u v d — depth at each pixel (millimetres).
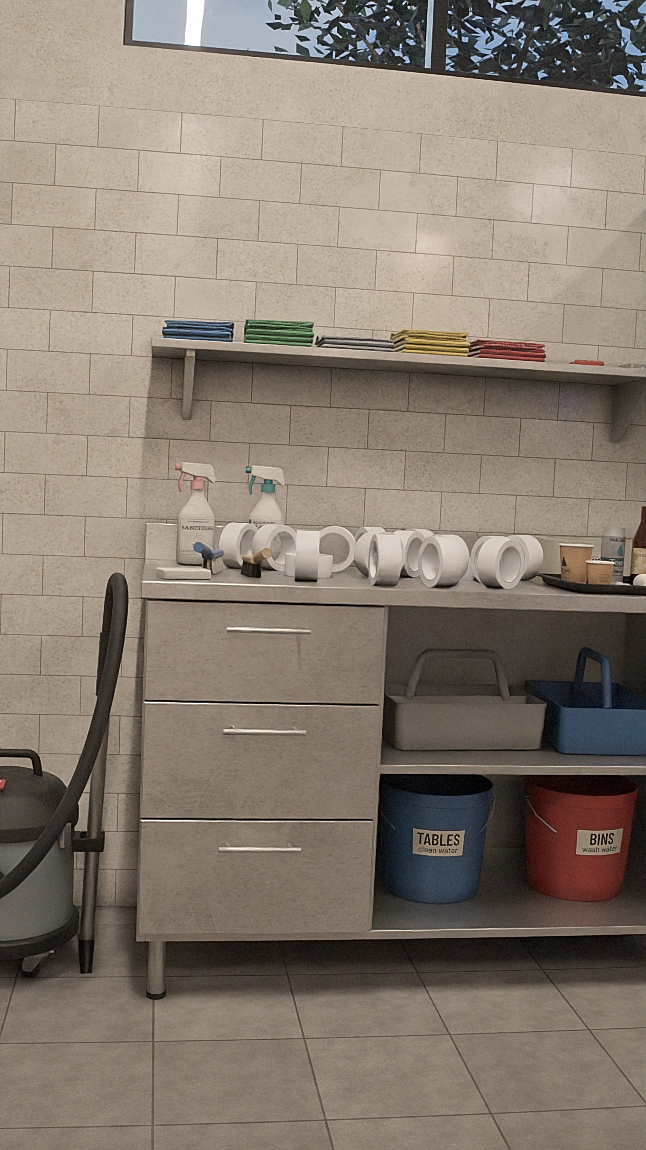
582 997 2518
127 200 2781
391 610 2950
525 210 2921
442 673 2985
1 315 2765
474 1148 1913
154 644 2306
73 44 2730
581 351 2975
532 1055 2246
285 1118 1982
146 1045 2218
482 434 2958
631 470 3024
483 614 2986
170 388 2837
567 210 2936
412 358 2673
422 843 2602
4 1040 2206
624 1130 1984
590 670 3041
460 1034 2323
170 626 2307
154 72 2762
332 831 2393
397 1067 2178
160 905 2356
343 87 2829
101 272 2788
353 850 2404
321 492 2914
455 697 2697
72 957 2609
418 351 2707
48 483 2817
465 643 2986
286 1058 2194
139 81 2759
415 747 2566
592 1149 1921
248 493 2888
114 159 2768
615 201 2952
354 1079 2127
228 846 2336
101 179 2768
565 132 2917
